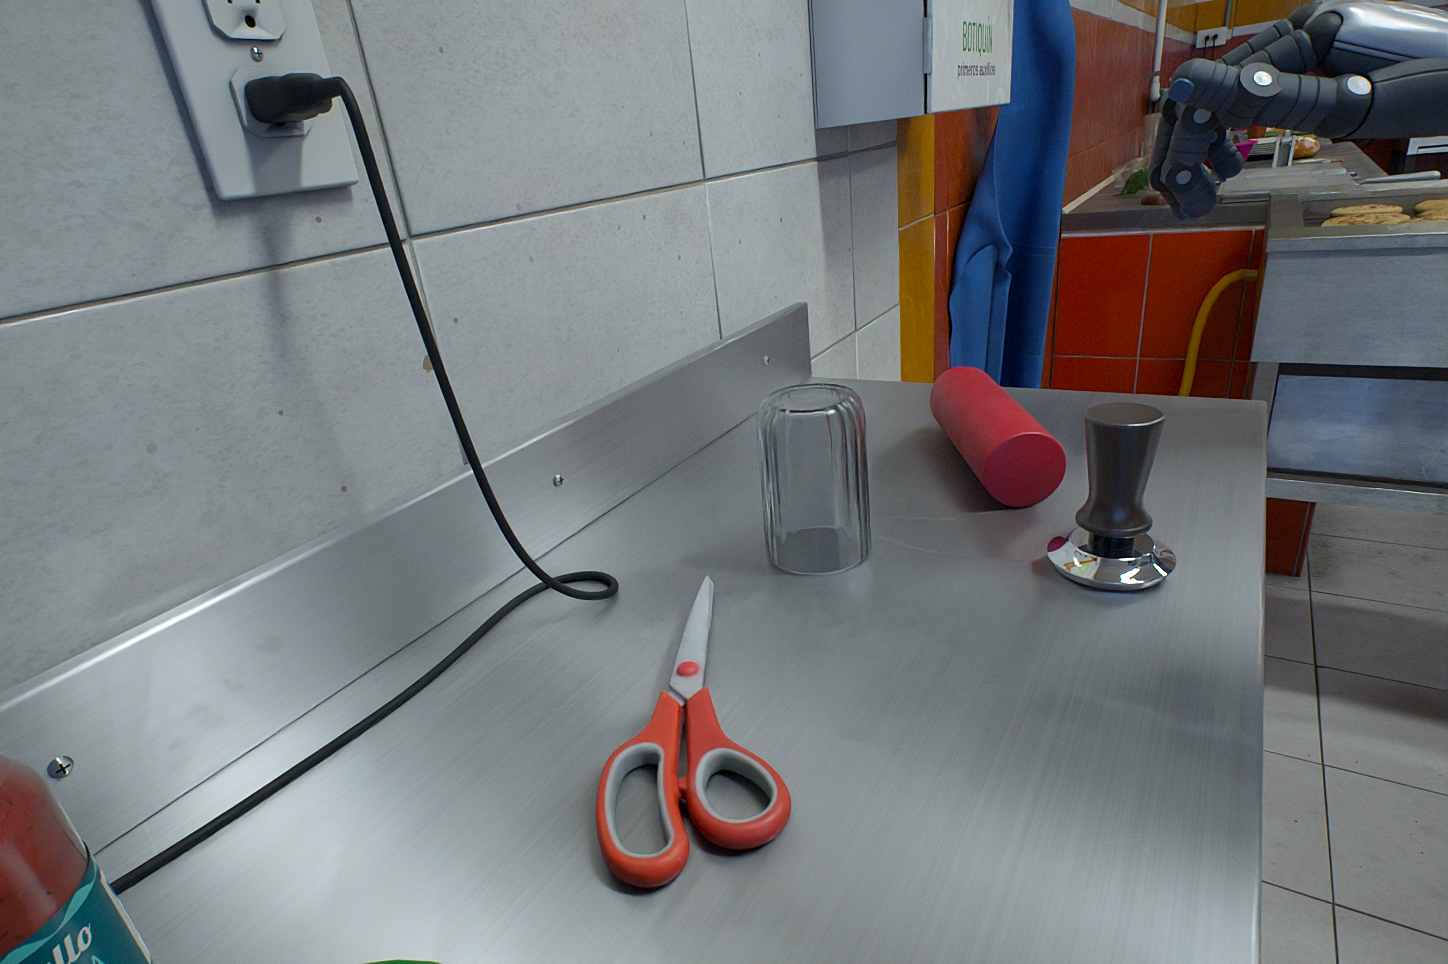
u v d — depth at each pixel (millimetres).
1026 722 341
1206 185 502
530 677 414
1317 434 1306
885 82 765
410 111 429
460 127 457
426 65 434
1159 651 373
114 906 231
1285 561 1997
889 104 771
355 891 301
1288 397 1308
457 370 479
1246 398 1667
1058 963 244
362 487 435
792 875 284
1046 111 1231
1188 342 1919
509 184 493
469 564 485
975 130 1282
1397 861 1262
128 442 338
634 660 416
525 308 518
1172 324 1922
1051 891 267
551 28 505
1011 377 1441
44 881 207
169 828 344
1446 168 4203
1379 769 1428
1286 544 1980
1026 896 266
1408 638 1738
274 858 321
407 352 448
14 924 201
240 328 371
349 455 426
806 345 833
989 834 290
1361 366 1237
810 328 872
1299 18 461
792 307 804
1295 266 1202
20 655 316
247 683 379
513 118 489
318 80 335
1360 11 431
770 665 399
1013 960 247
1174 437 595
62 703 317
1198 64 445
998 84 922
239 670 375
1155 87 2927
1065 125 1217
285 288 386
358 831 329
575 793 334
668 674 402
